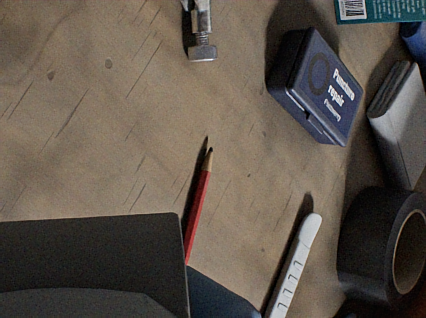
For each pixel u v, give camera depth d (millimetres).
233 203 404
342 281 523
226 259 404
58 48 290
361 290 514
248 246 421
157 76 341
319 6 461
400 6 437
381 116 519
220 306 101
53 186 296
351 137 517
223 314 99
